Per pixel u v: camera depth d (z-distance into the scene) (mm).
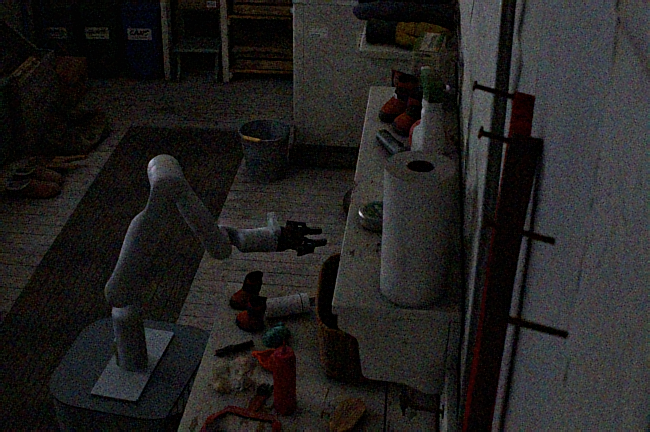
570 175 430
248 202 4439
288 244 2827
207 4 5590
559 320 435
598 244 319
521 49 875
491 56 1268
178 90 5599
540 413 470
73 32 5652
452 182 1479
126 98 5500
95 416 2758
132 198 4462
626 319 269
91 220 4284
